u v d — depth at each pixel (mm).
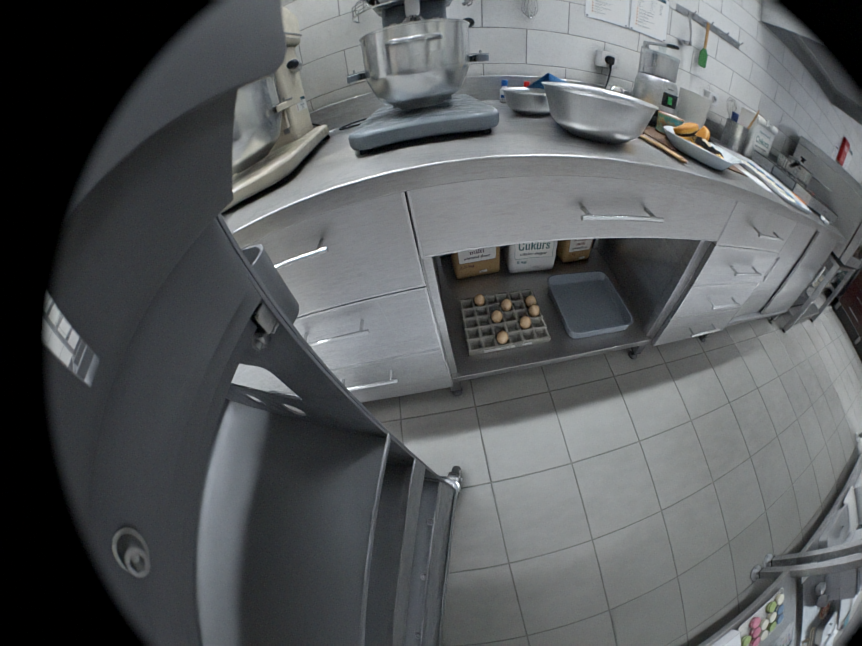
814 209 548
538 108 511
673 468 951
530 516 895
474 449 1028
